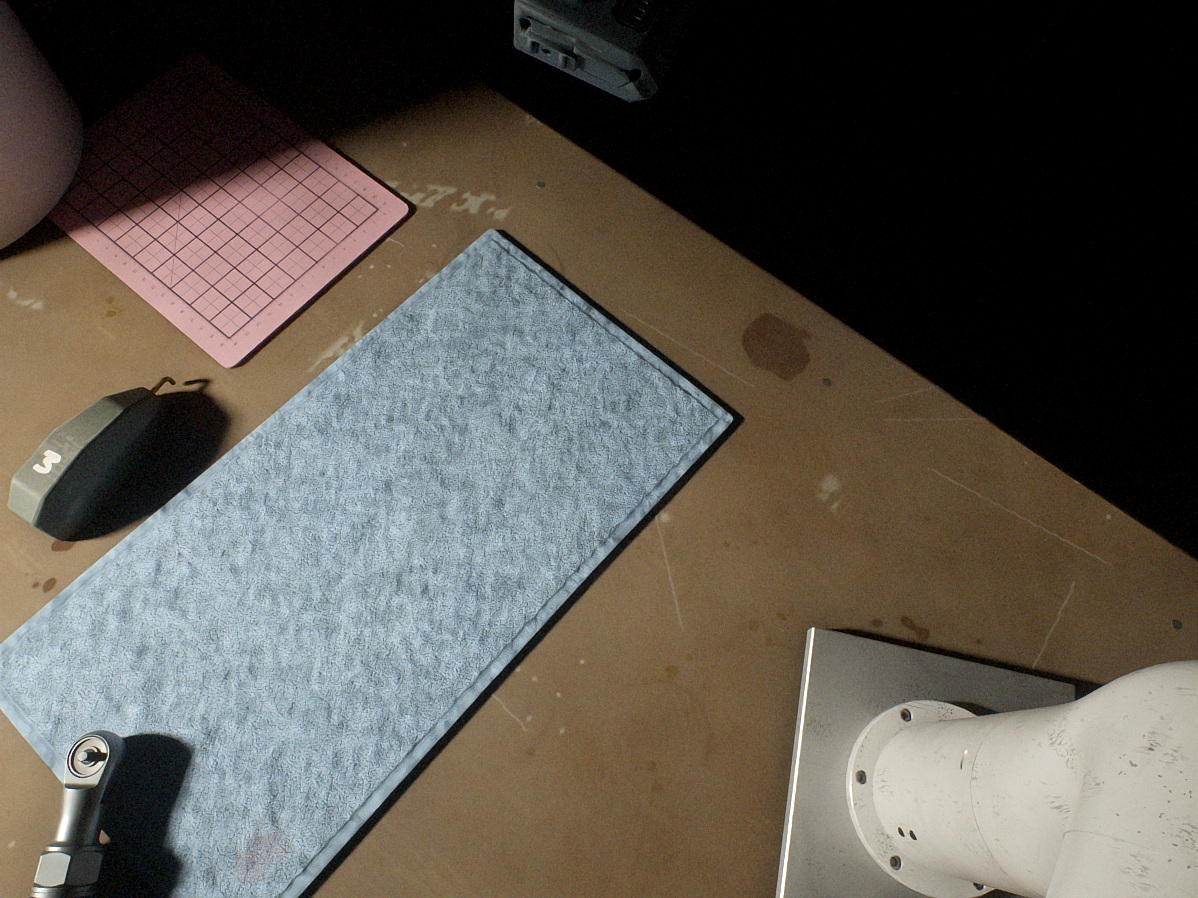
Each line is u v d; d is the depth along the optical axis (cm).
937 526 64.5
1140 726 30.7
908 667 58.7
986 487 65.9
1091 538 64.5
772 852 55.3
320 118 78.2
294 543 61.9
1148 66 194.0
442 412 66.4
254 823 54.6
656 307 71.3
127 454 62.5
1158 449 155.9
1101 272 171.1
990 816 39.3
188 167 75.0
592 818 55.8
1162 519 150.5
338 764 56.1
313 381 67.1
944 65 192.1
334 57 81.2
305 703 57.6
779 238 171.8
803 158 180.1
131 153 75.4
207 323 68.9
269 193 74.2
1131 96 190.2
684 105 184.9
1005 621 61.8
